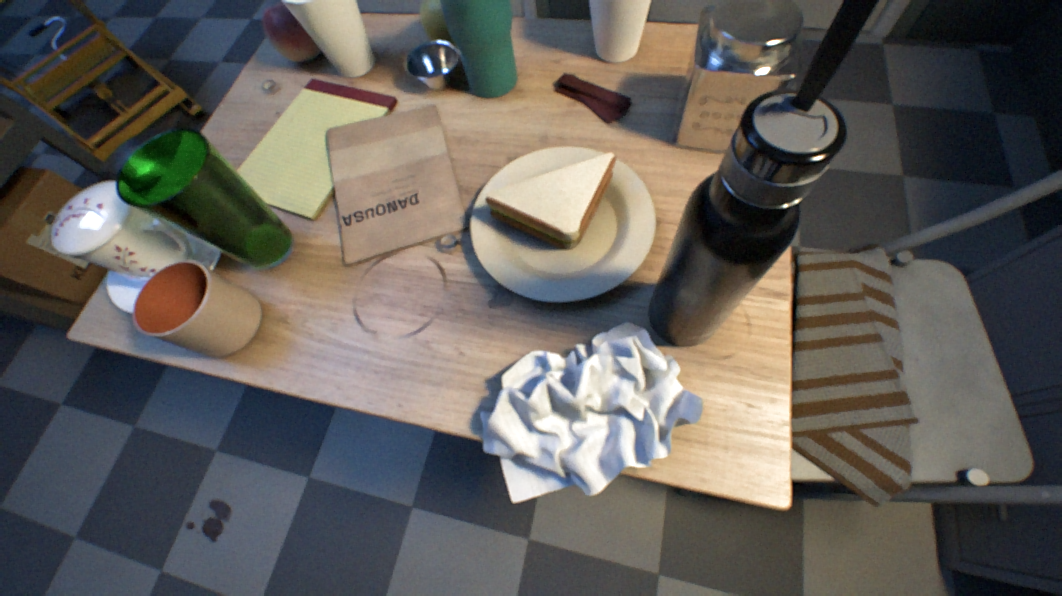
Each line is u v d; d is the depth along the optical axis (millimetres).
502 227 470
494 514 1033
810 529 945
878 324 660
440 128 549
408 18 660
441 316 445
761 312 408
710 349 399
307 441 1157
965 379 621
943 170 1272
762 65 393
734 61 396
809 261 711
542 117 542
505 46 510
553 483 395
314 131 569
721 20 390
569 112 540
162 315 425
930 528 919
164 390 1269
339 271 482
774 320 403
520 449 369
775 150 186
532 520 1019
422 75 593
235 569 1046
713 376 389
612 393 371
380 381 423
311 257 495
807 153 184
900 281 691
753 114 197
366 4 1882
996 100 1353
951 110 1356
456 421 399
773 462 355
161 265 463
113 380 1303
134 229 425
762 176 198
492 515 1032
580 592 948
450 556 1006
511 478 401
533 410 359
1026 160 1253
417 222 492
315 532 1061
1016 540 733
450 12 461
